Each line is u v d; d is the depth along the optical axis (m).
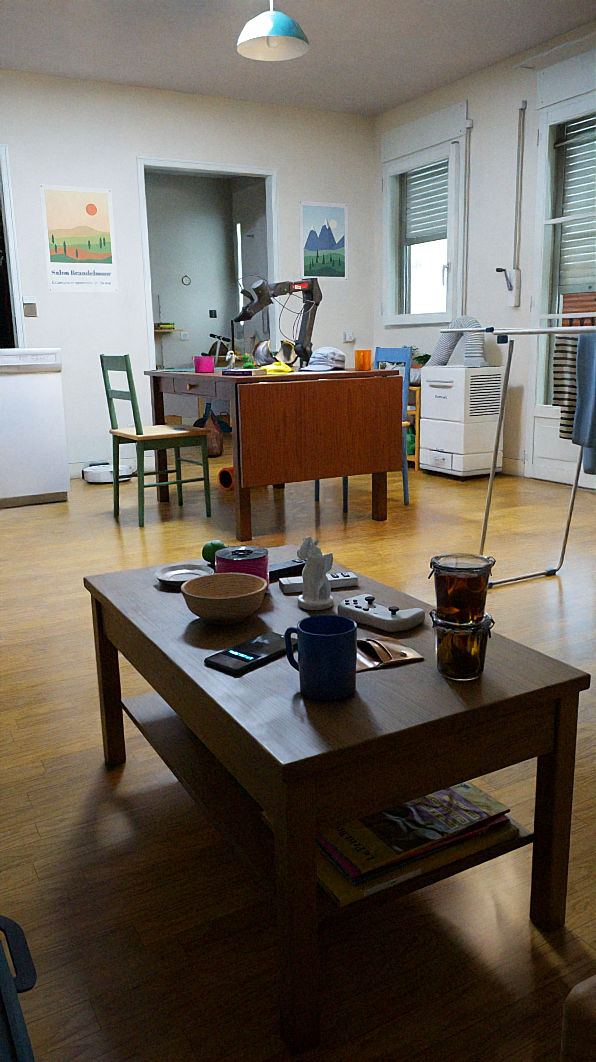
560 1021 1.080
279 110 5.729
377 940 1.232
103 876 1.394
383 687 1.125
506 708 1.083
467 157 5.273
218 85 5.261
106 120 5.190
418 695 1.097
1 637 2.546
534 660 1.206
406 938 1.235
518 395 5.145
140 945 1.233
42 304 5.215
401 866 1.146
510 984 1.143
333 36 4.451
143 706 1.699
